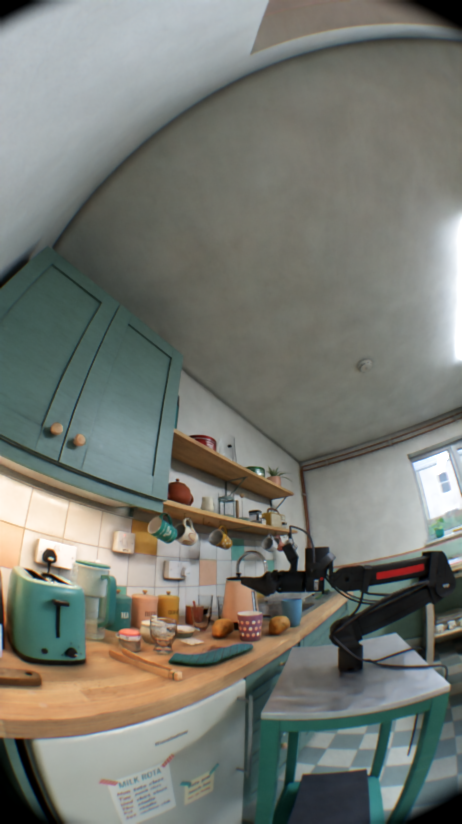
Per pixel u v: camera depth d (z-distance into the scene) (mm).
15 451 499
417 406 2118
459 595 1315
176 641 597
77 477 626
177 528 1042
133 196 812
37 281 651
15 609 306
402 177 639
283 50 211
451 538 1664
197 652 511
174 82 252
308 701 247
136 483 766
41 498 735
